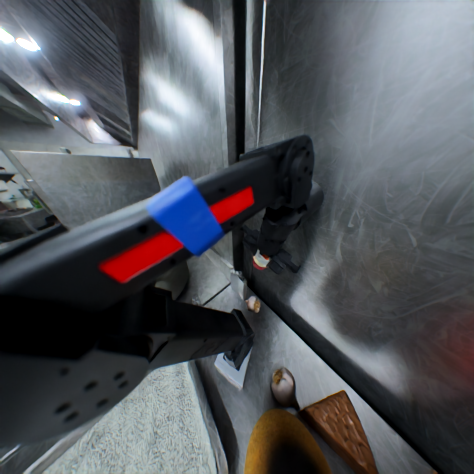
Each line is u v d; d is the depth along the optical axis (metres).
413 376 0.205
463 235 0.133
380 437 0.220
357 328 0.252
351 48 0.151
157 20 0.393
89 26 0.697
